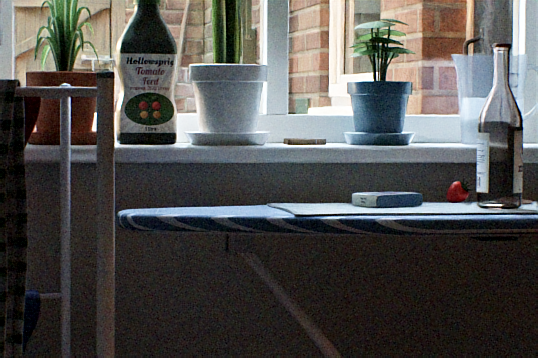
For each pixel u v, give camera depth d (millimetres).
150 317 2335
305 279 2381
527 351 2461
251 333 2368
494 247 2440
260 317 2370
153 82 2315
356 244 2394
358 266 2396
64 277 2184
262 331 2372
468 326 2439
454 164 2418
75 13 2303
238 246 2081
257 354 2372
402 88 2366
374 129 2373
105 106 1244
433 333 2428
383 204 2151
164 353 2343
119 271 2322
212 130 2324
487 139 2135
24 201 1283
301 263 2378
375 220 1998
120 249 2320
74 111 2269
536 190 2448
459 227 2004
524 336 2459
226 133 2292
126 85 2312
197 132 2311
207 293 2351
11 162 1282
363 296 2401
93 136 2276
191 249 2342
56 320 2307
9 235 1286
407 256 2412
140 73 2307
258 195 2358
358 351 2405
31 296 2145
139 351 2335
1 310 1258
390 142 2362
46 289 2301
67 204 2179
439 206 2196
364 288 2400
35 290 2161
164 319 2340
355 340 2403
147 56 2306
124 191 2316
